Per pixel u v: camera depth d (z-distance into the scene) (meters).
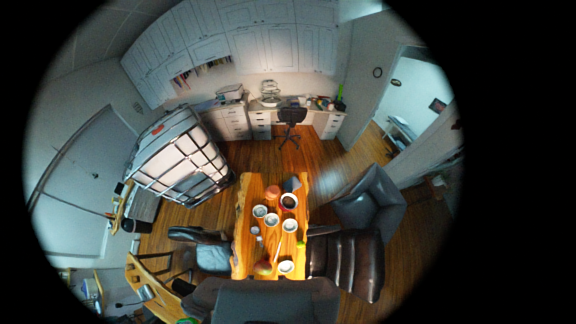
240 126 1.815
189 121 0.883
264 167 1.713
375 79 0.400
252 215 0.634
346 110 1.258
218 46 0.776
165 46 0.620
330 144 1.684
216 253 0.707
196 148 0.871
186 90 1.670
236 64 1.026
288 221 0.550
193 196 1.277
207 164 1.031
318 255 0.478
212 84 1.619
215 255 0.694
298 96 1.484
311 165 1.535
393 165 0.453
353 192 0.548
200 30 0.524
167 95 1.444
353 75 0.730
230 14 0.356
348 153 1.455
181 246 1.096
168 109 2.129
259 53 0.849
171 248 1.069
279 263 0.395
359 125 1.019
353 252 0.256
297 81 1.359
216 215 1.375
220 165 1.229
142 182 0.707
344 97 1.189
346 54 0.568
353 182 0.710
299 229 0.505
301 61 0.826
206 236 0.514
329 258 0.397
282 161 1.708
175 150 0.765
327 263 0.387
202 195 1.451
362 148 1.408
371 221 0.458
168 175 0.862
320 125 1.698
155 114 1.862
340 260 0.308
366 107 0.761
